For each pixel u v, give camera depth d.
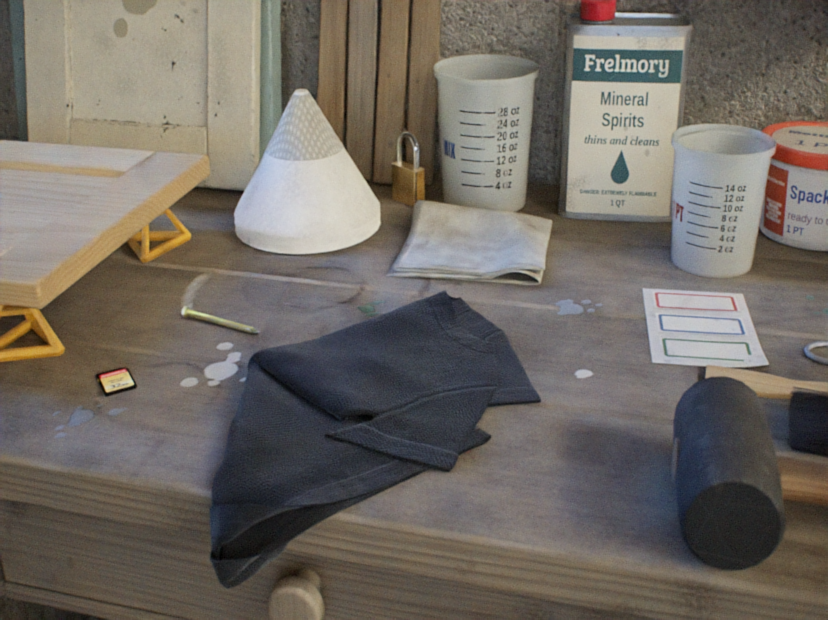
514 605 0.625
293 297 0.842
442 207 0.964
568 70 0.946
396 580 0.644
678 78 0.928
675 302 0.816
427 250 0.907
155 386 0.714
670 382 0.707
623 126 0.950
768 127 0.947
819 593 0.515
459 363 0.724
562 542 0.554
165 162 0.926
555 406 0.684
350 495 0.590
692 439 0.550
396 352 0.738
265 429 0.639
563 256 0.908
